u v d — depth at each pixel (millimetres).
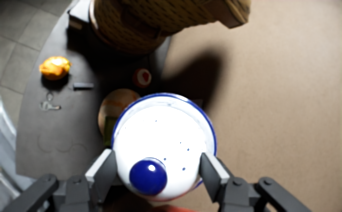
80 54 338
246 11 163
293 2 209
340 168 86
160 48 582
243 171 250
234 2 127
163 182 68
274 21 263
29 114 225
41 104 255
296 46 211
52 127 279
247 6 153
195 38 505
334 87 130
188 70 481
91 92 373
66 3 567
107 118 331
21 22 351
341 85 115
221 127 327
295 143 183
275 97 241
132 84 484
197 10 170
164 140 91
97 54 380
